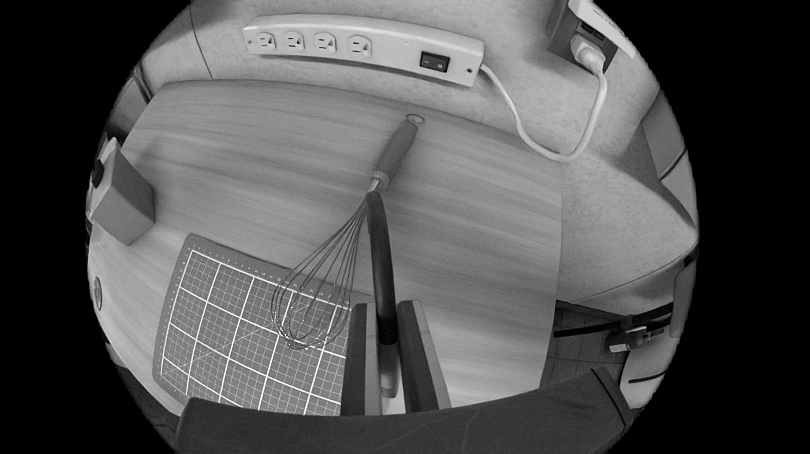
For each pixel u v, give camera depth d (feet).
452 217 1.138
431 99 1.285
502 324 1.002
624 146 1.053
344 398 0.205
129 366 0.788
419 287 1.038
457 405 0.894
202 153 1.197
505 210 1.163
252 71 1.324
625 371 3.363
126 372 2.372
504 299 1.035
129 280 0.950
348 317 0.980
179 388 0.814
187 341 0.893
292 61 1.228
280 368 0.900
